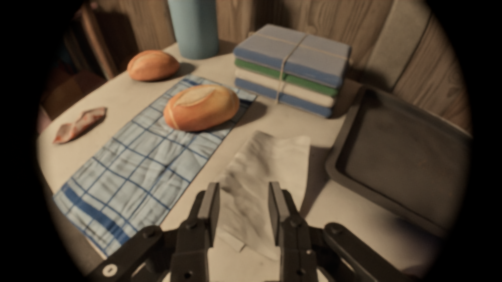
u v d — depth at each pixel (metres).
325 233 0.084
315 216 0.249
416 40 0.405
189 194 0.261
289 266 0.063
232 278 0.200
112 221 0.227
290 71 0.326
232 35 0.684
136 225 0.225
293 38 0.392
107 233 0.216
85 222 0.220
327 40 0.398
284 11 0.536
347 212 0.254
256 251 0.220
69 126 0.312
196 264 0.062
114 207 0.239
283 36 0.395
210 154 0.303
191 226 0.085
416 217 0.227
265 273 0.205
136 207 0.242
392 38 0.434
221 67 0.472
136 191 0.256
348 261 0.072
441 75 0.424
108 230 0.218
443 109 0.478
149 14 0.812
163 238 0.082
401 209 0.234
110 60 0.642
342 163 0.300
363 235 0.234
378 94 0.404
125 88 0.407
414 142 0.337
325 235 0.084
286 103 0.380
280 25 0.571
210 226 0.097
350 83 0.456
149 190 0.258
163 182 0.267
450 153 0.323
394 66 0.474
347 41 0.506
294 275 0.059
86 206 0.235
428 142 0.339
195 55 0.479
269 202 0.127
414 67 0.455
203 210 0.099
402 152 0.320
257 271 0.206
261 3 0.555
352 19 0.462
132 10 0.841
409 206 0.255
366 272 0.064
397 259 0.213
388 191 0.271
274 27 0.428
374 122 0.365
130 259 0.067
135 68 0.389
